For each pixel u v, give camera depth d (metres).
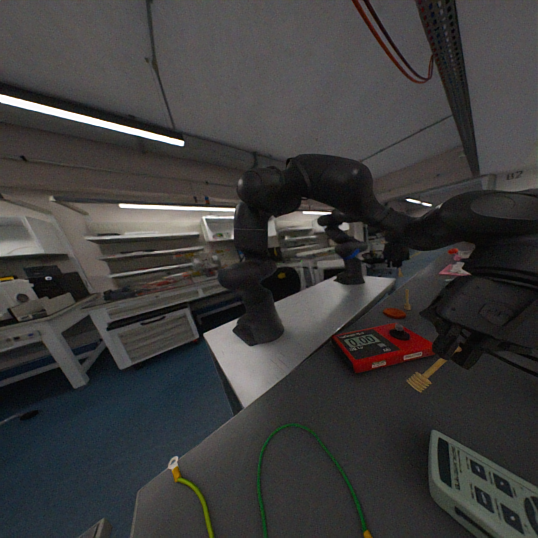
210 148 1.854
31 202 1.440
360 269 0.999
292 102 1.488
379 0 0.897
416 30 1.054
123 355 1.217
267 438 0.240
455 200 0.223
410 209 7.437
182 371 1.220
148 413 0.920
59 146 1.427
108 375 1.270
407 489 0.180
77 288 1.469
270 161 2.366
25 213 1.425
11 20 0.816
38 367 1.283
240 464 0.217
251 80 1.248
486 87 0.894
